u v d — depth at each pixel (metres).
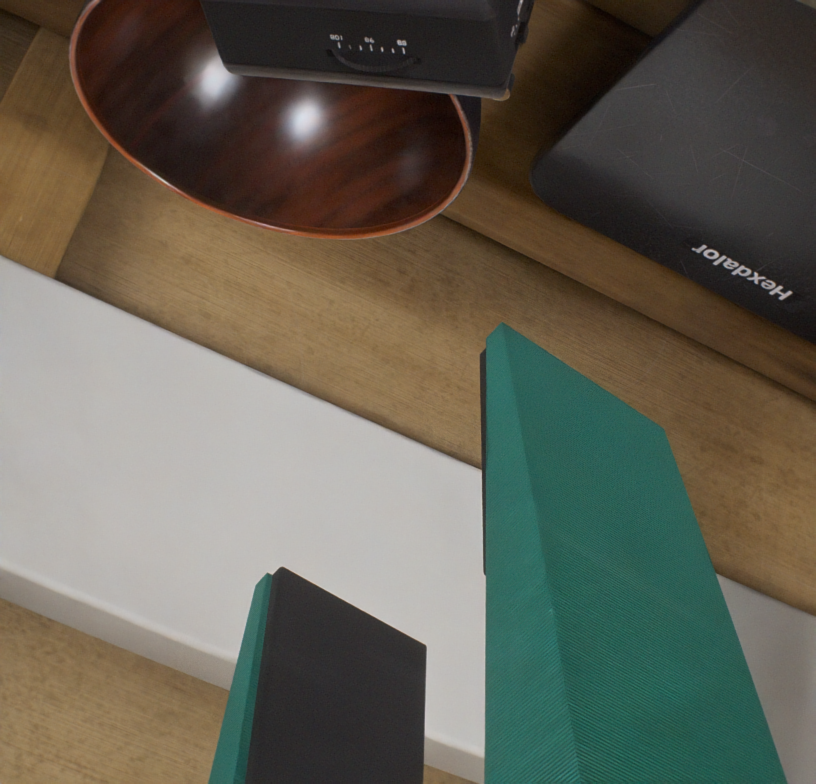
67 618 0.497
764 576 0.644
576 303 0.651
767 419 0.674
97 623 0.493
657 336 0.663
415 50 0.321
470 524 0.542
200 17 0.468
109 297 0.564
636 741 0.103
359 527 0.524
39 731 0.498
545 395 0.142
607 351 0.649
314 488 0.522
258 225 0.481
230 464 0.512
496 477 0.131
